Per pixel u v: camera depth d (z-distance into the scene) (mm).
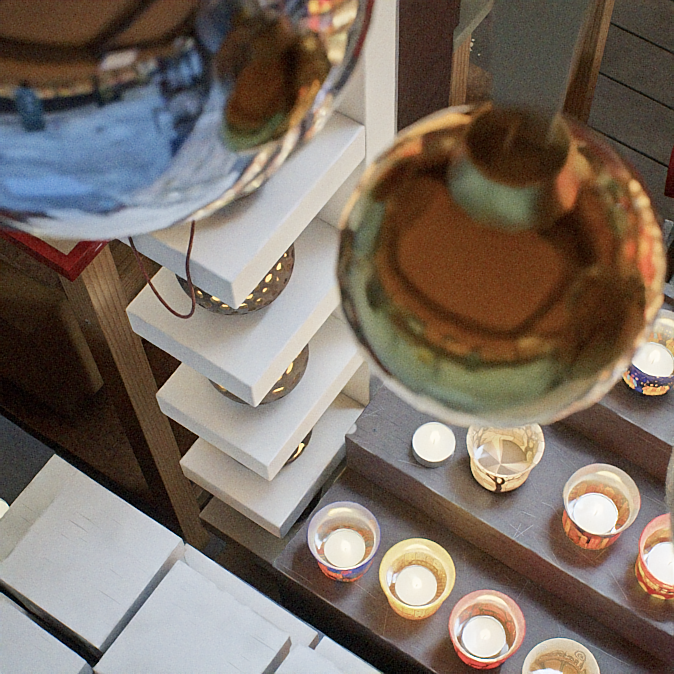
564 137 167
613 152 183
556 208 170
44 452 1282
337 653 1116
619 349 180
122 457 2061
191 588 1040
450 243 172
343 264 187
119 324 1463
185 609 1032
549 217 170
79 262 1216
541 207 169
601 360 179
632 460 1141
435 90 1239
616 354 180
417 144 182
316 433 1253
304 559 1191
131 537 1062
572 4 140
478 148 166
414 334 177
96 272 1354
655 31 2681
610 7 1814
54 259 1214
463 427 1168
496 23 151
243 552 1383
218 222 831
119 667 1011
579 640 1146
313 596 1185
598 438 1148
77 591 1042
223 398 1107
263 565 1374
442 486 1142
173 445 1801
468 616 1148
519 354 174
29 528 1069
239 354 956
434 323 175
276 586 1493
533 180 164
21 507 1189
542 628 1153
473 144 167
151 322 971
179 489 1914
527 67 154
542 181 164
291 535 1363
